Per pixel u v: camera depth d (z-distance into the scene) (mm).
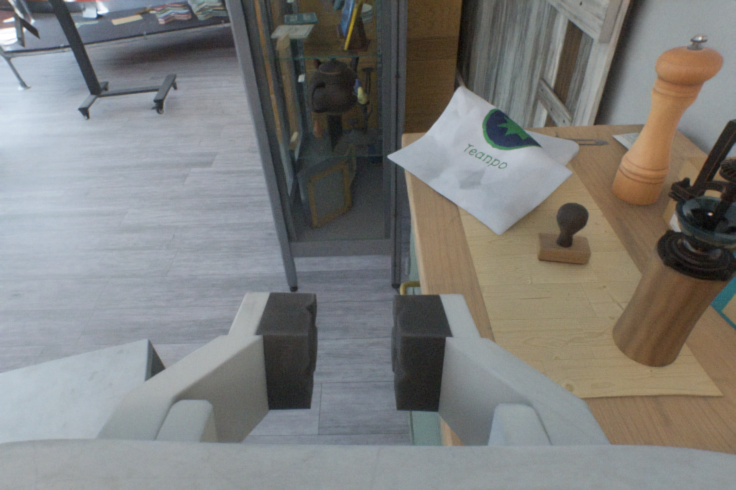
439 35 1916
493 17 1719
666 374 400
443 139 704
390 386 1356
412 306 91
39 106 3107
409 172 676
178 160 2437
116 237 1960
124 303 1664
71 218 2083
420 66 2000
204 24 3490
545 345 431
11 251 1922
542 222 568
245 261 1804
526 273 503
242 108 2901
